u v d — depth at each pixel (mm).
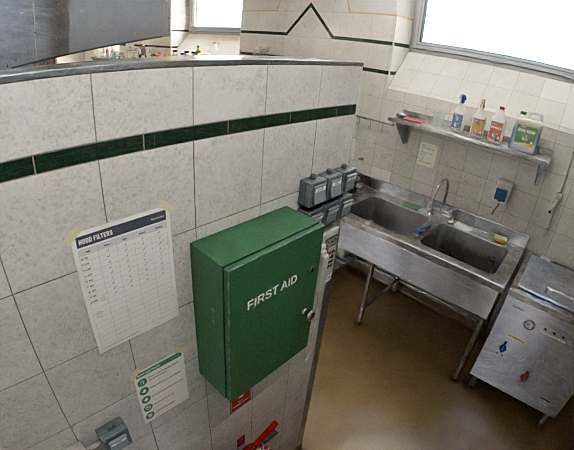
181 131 709
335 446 1987
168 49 5049
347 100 1082
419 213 2897
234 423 1274
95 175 608
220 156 805
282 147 944
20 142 494
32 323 596
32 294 583
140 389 858
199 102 715
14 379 593
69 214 594
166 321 847
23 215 533
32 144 509
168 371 914
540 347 1934
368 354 2686
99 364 742
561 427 2013
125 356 791
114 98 585
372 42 2933
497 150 2258
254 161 888
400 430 2092
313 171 1080
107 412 800
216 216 859
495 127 2293
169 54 5062
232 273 752
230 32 4499
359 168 3383
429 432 2073
